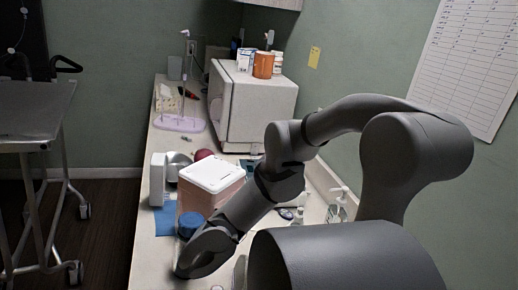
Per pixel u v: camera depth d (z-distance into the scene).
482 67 0.538
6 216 1.949
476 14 0.552
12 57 1.633
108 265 1.717
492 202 0.519
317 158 1.067
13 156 2.229
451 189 0.590
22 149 1.059
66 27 1.976
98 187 2.348
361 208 0.307
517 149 0.485
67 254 1.747
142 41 2.125
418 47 0.675
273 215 0.900
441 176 0.259
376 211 0.287
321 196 1.026
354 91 0.898
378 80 0.798
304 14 1.233
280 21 1.489
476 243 0.543
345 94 0.943
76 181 2.377
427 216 0.642
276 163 0.464
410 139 0.238
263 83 1.119
